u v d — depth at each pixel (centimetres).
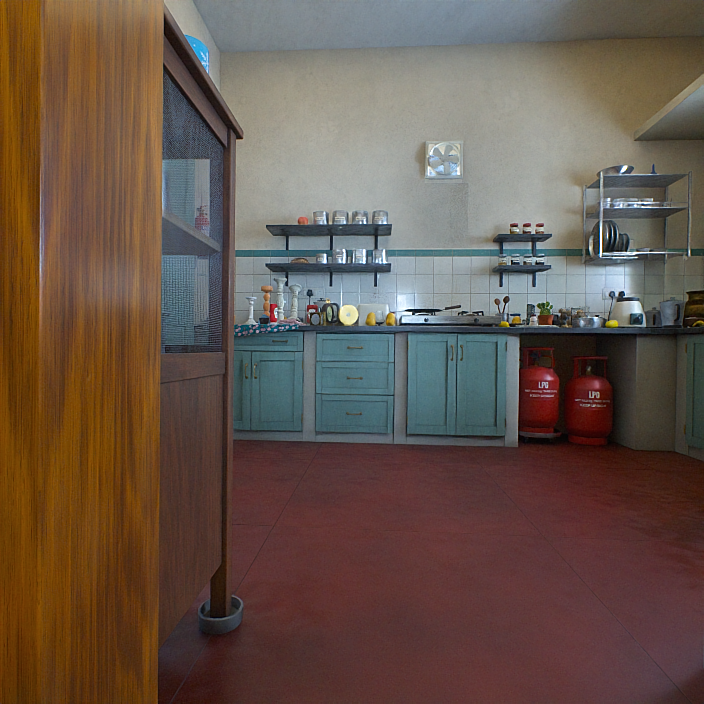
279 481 217.6
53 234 43.2
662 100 345.9
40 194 41.7
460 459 265.5
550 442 318.0
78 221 46.8
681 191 345.4
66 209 45.0
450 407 301.8
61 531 44.8
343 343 307.5
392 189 360.6
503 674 89.8
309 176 365.1
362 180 362.2
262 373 311.2
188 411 84.6
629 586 124.1
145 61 59.7
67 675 46.0
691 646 99.0
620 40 347.7
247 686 85.8
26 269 41.8
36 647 42.0
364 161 361.9
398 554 141.7
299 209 365.8
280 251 366.8
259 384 310.7
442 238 358.1
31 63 41.6
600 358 310.2
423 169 358.8
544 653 96.2
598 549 147.0
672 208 321.5
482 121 355.3
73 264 46.1
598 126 349.3
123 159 54.9
